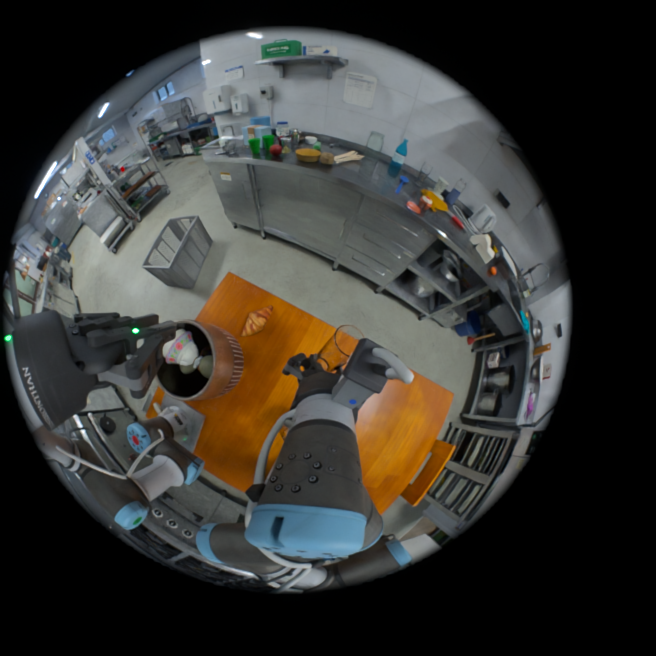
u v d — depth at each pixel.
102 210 1.299
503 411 0.507
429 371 1.150
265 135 0.707
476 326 1.070
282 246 1.563
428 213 0.594
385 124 0.534
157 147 2.450
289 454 0.081
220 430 0.426
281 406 0.455
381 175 0.692
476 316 1.073
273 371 0.490
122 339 0.094
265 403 0.459
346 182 0.655
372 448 0.393
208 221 1.727
